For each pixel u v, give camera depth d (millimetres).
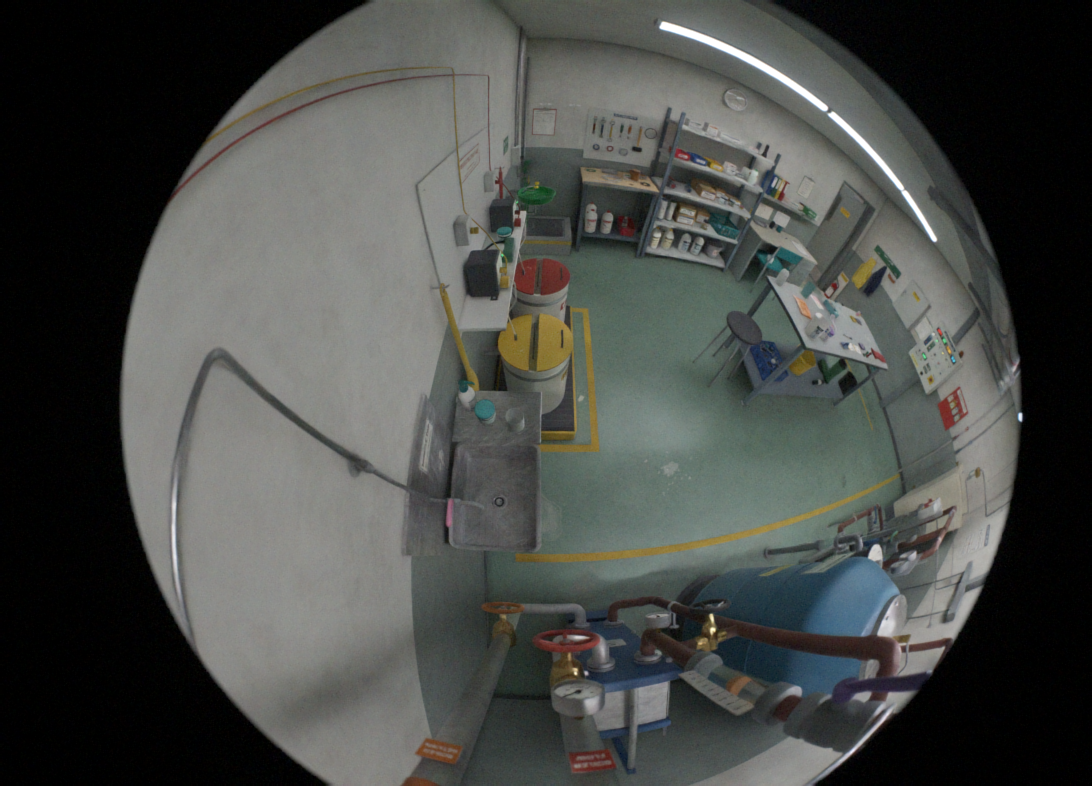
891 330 2238
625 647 853
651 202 2370
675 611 954
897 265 1809
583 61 1248
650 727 484
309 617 207
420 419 733
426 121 431
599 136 2033
